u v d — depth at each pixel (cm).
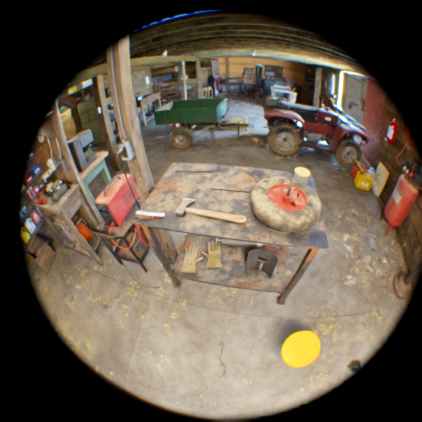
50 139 90.6
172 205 101.5
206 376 98.7
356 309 124.0
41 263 137.3
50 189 112.4
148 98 443.1
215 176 118.9
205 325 130.8
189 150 329.8
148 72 451.0
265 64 667.7
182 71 431.5
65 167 107.5
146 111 526.4
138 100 407.8
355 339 102.7
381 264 151.6
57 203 106.0
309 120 282.0
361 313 119.7
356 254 166.5
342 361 90.9
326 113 258.8
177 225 91.4
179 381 93.8
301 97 654.6
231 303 144.3
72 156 115.4
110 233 129.0
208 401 81.0
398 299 114.6
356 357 88.7
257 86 694.8
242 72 726.3
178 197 105.9
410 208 147.9
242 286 131.6
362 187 242.9
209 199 103.8
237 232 87.5
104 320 124.5
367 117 278.5
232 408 75.5
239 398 82.9
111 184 131.0
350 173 278.2
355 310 123.5
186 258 148.4
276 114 253.2
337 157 279.2
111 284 152.4
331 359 95.9
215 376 98.8
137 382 86.6
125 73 61.5
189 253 152.3
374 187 236.6
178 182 116.0
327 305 133.6
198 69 540.9
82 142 116.4
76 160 118.2
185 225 91.3
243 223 91.2
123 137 86.9
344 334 109.8
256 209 88.0
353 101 404.8
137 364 99.9
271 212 83.9
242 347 116.7
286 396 79.0
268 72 683.7
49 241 185.1
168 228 90.1
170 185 114.3
